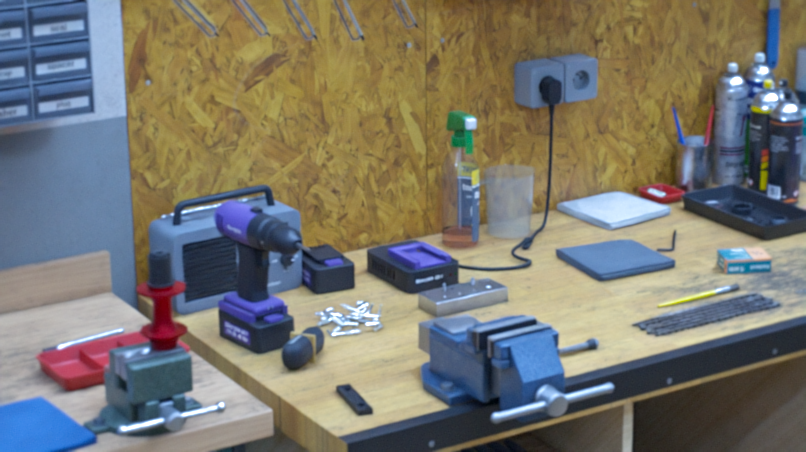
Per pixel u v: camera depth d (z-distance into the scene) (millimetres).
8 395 2676
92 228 3064
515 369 2551
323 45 3206
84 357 2780
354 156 3296
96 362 2743
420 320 3005
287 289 3146
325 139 3256
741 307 3035
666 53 3615
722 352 2888
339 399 2701
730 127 3666
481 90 3405
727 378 3344
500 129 3450
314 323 2998
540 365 2563
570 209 3525
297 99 3206
